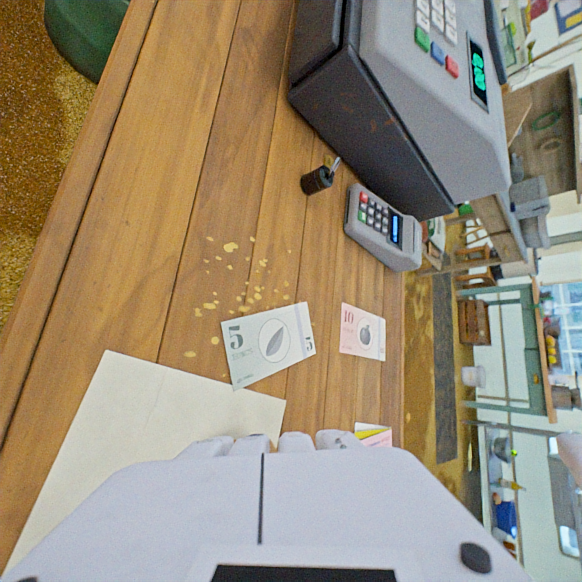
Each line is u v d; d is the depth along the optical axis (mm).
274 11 367
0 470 154
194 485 68
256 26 340
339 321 395
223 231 274
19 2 796
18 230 742
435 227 2283
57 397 174
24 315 168
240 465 77
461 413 3196
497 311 3836
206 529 54
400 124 375
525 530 3119
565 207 3631
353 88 329
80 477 177
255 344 283
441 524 53
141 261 218
